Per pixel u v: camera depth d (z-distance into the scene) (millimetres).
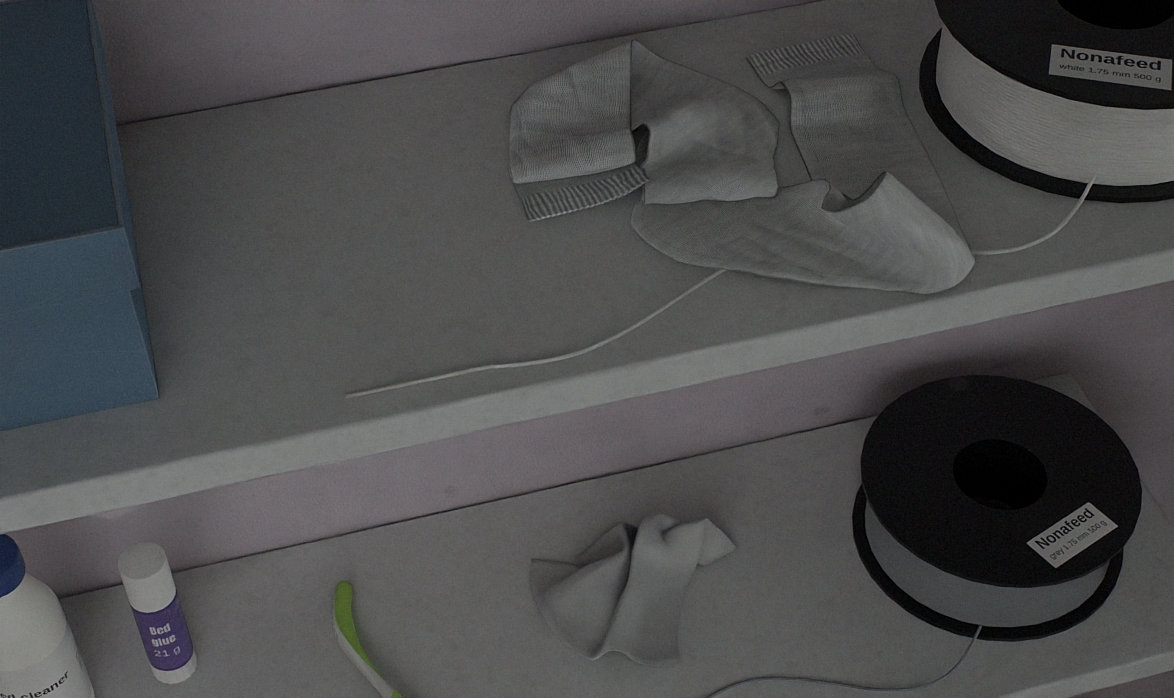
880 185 688
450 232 752
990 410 1046
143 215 764
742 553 1041
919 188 764
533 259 739
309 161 788
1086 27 759
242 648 998
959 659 985
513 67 836
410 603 1019
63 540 997
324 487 1026
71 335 650
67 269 623
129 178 782
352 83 833
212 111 815
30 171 640
